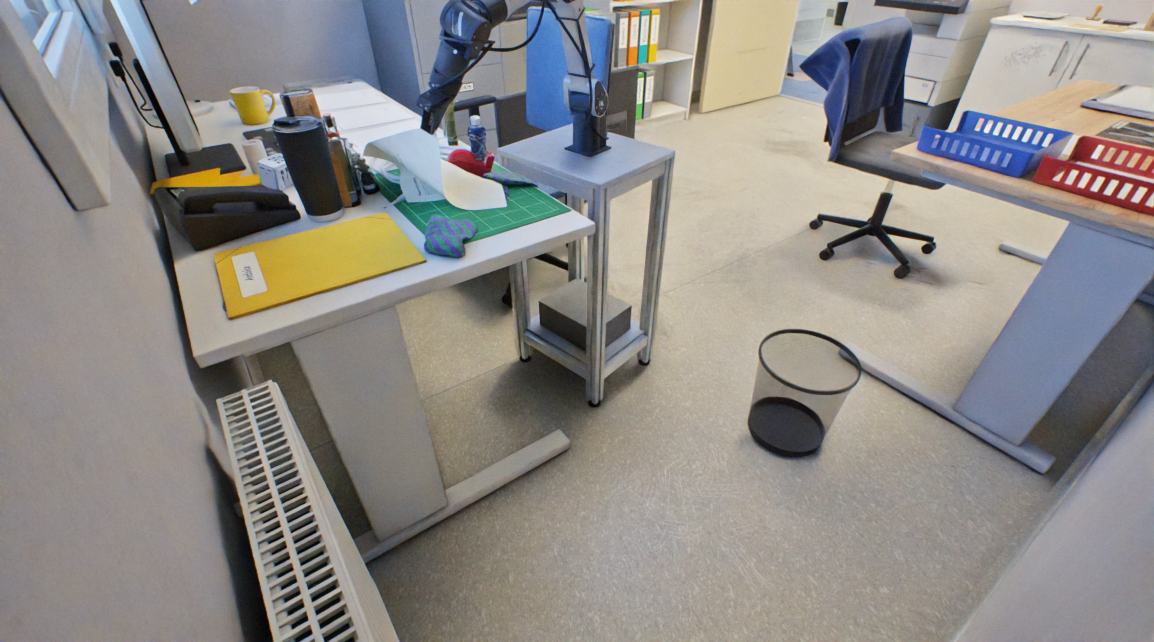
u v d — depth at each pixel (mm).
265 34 2549
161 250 1009
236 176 1239
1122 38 2558
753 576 1229
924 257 2399
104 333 484
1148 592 327
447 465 1480
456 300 2127
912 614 1161
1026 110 1735
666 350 1878
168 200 1004
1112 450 1147
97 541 312
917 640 1119
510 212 1119
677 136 3756
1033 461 1451
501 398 1689
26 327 341
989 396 1493
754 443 1543
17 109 498
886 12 5210
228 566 547
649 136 3756
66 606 257
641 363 1808
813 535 1311
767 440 1505
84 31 1010
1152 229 1078
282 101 1183
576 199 1655
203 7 2372
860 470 1467
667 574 1233
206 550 500
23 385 307
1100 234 1176
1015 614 681
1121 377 1766
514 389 1721
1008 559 1253
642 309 1680
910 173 2020
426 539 1303
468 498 1353
